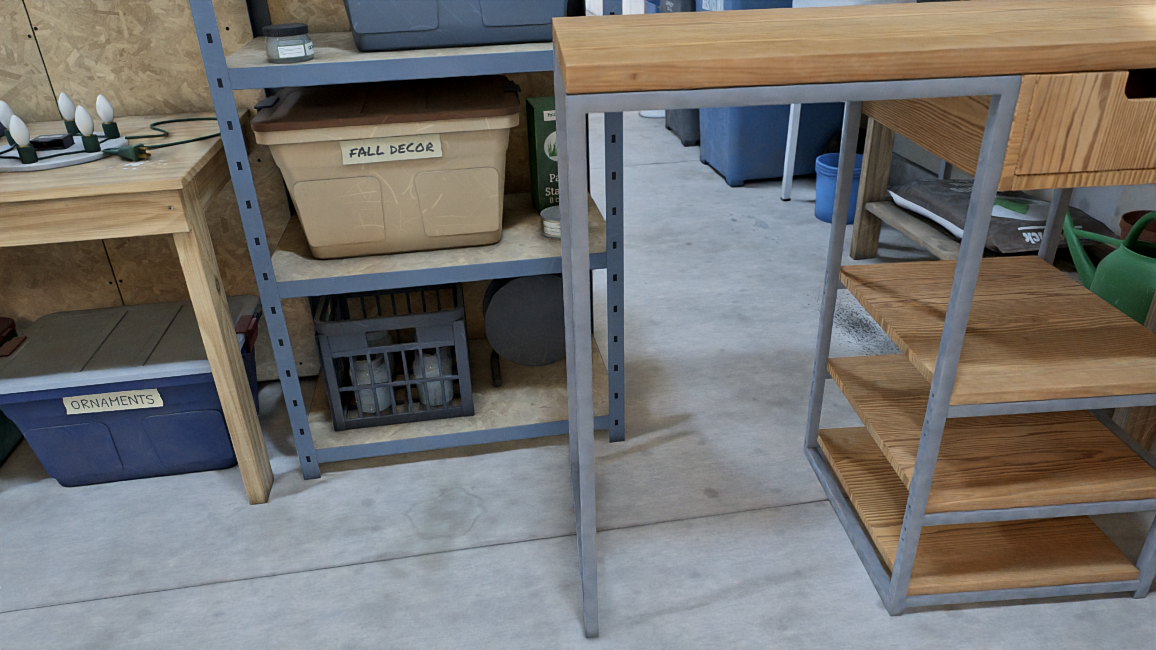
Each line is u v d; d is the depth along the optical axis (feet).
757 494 5.694
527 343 6.541
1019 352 4.303
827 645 4.514
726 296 8.611
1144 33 3.360
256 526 5.563
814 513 5.497
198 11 4.468
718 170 12.366
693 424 6.493
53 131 5.659
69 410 5.597
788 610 4.748
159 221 4.679
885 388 5.347
